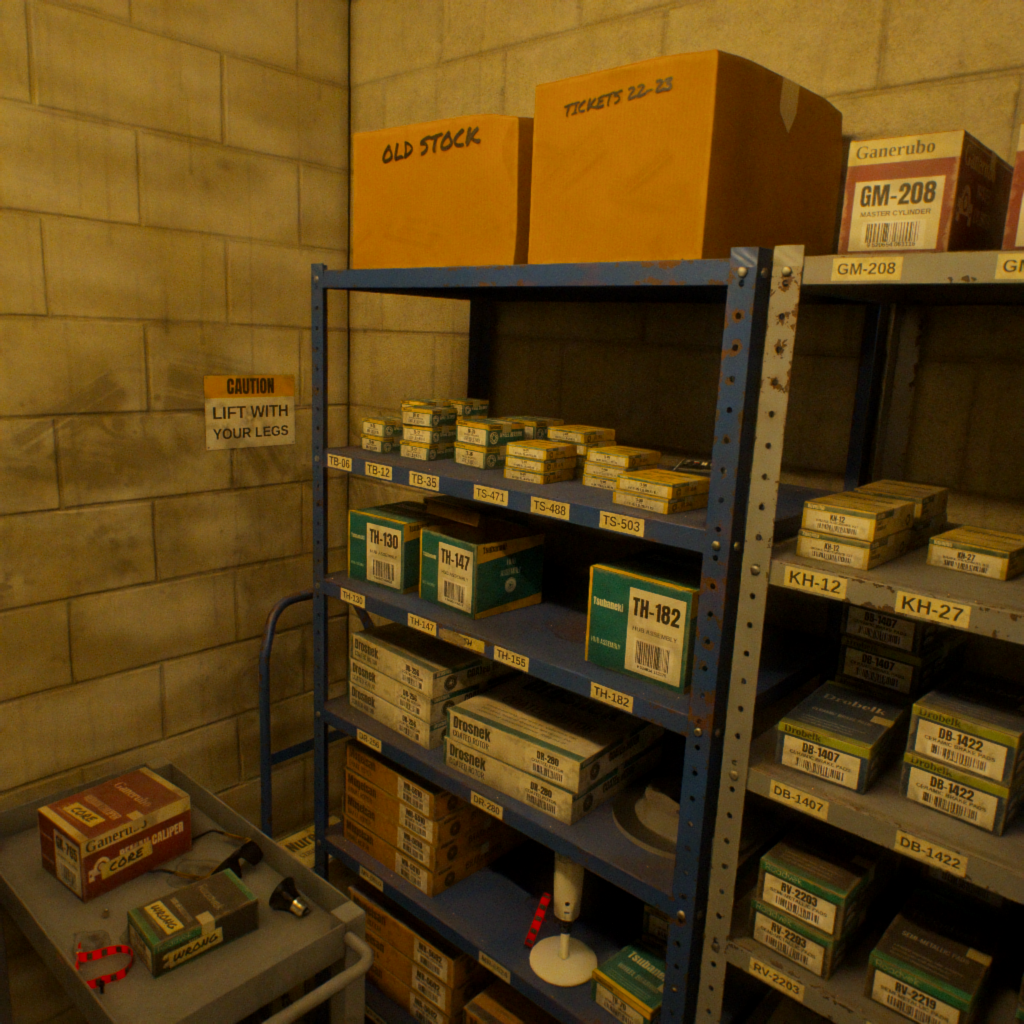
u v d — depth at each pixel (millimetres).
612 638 1290
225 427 2083
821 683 1499
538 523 1931
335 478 2362
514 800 1445
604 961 1497
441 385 2086
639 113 1131
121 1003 1334
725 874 1143
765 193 1186
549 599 1635
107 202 1797
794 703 1559
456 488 1410
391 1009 1778
